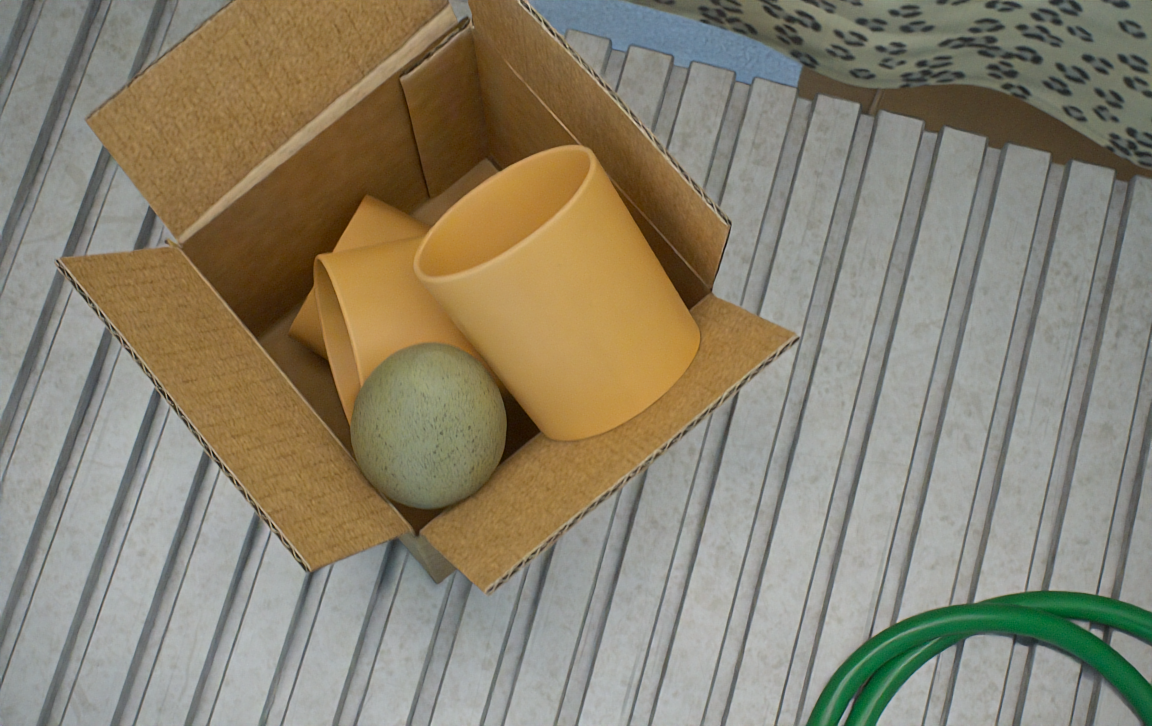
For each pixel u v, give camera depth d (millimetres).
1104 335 964
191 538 946
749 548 946
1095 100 956
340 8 795
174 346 743
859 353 961
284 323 957
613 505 939
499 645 921
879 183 985
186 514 941
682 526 938
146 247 987
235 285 885
